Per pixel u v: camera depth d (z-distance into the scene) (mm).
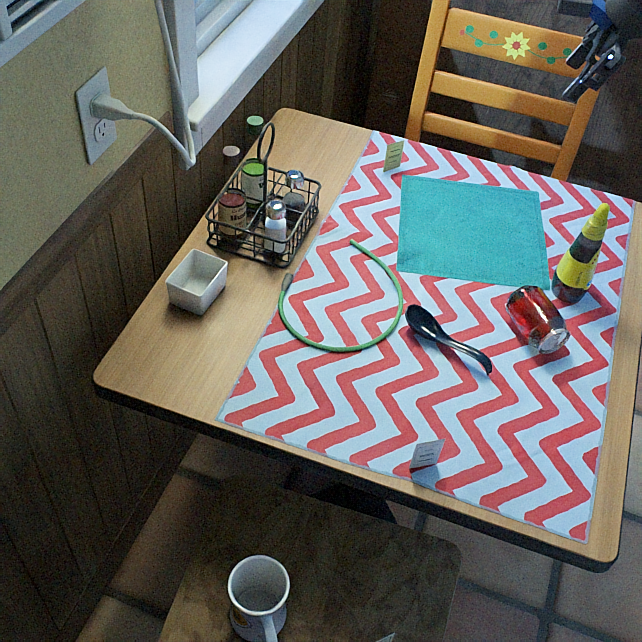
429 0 2026
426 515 1846
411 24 2091
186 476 1872
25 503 1210
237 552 1274
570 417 1131
